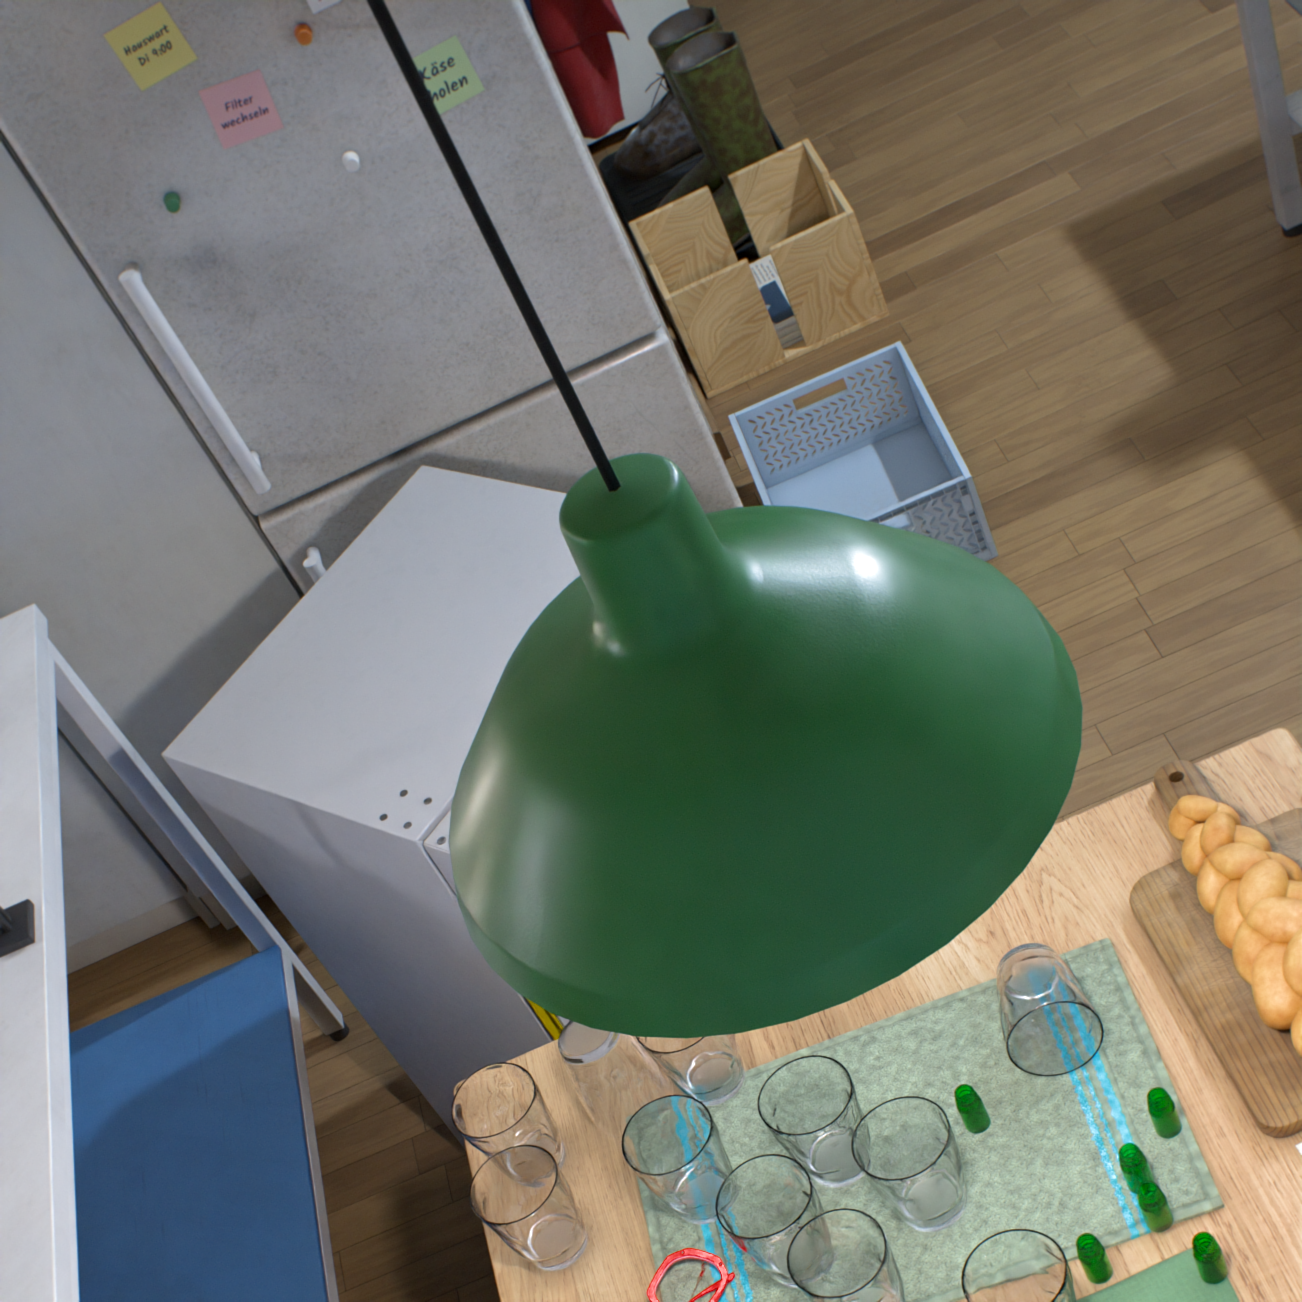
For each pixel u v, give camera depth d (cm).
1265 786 204.9
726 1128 201.6
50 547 301.2
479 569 248.0
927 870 92.3
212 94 261.1
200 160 266.2
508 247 282.7
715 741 91.9
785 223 412.6
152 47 255.9
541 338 85.3
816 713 91.7
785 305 402.7
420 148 271.3
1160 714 316.9
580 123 375.4
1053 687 97.2
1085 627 333.0
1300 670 312.8
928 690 93.4
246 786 239.5
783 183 407.0
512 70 267.2
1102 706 321.8
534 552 246.4
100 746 287.1
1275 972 182.3
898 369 367.7
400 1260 303.8
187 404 287.9
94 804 335.3
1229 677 316.7
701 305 389.1
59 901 244.8
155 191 267.6
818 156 398.1
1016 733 94.8
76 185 265.0
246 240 274.4
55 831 252.4
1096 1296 178.5
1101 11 436.8
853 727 91.8
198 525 303.9
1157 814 207.3
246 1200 289.0
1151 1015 193.6
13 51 252.8
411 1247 304.5
